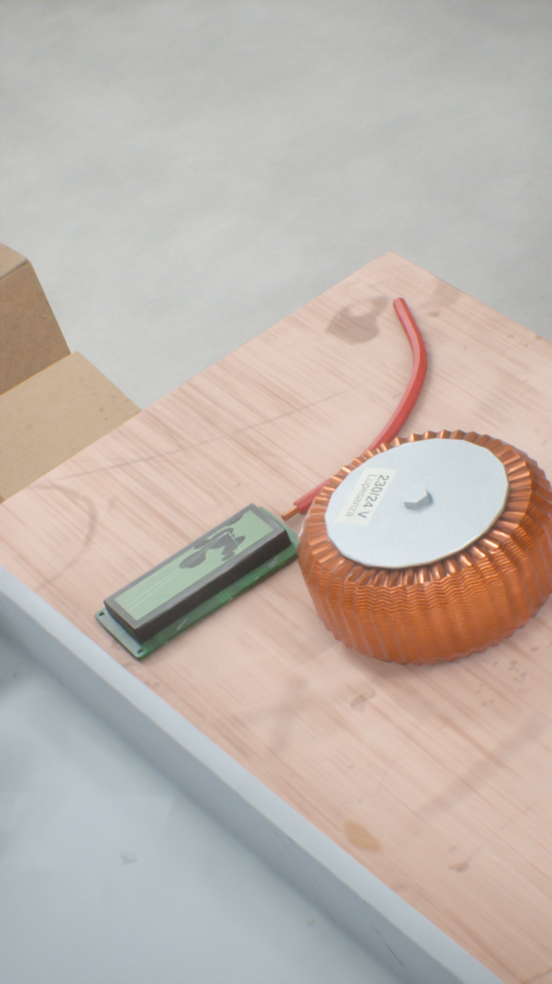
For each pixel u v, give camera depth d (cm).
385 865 79.0
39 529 98.4
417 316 101.8
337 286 105.3
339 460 96.0
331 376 100.4
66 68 315.9
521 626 84.9
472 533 83.2
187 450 99.5
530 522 83.6
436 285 103.1
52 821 84.7
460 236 258.5
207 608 91.0
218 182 281.9
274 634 89.3
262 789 77.0
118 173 290.5
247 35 307.8
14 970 79.7
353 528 85.3
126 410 181.4
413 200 266.6
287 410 99.5
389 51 293.8
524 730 81.8
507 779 80.3
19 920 81.4
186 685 88.6
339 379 100.1
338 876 73.2
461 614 82.9
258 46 304.7
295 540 92.4
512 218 258.2
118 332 264.0
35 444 181.6
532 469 85.8
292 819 75.6
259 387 101.3
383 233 263.3
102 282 272.8
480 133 273.2
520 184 262.8
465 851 78.4
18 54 323.4
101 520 97.6
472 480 85.4
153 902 80.3
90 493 99.2
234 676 88.2
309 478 95.7
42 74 316.7
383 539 84.4
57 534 97.8
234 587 91.4
